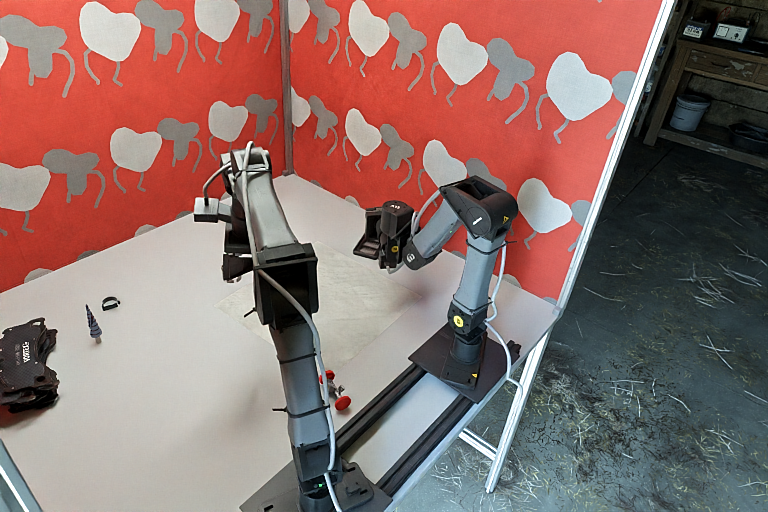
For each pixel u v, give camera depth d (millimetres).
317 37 1597
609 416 2259
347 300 1406
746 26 4106
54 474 967
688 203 3855
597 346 2597
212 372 1181
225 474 989
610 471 2047
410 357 1208
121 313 1311
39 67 1194
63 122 1283
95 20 1242
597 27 1090
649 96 4606
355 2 1454
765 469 2101
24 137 1231
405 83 1460
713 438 2204
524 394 1609
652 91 4574
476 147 1399
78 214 1410
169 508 931
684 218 3674
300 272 807
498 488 1955
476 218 982
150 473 981
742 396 2400
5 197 1255
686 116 4484
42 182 1305
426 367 1187
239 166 866
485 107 1333
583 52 1128
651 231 3505
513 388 2347
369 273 1505
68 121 1291
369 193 1737
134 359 1196
